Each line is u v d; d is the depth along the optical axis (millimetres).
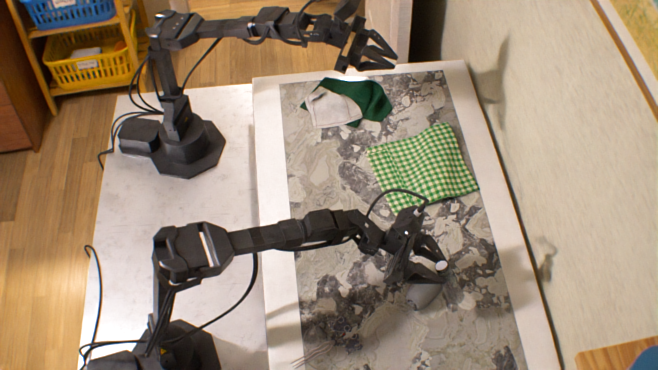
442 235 1527
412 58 2753
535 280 1452
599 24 1037
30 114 2639
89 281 1575
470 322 1395
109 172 1779
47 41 2712
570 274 1289
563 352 1350
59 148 2727
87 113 2845
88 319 1513
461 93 1798
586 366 840
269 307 1426
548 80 1306
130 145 1795
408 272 1254
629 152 992
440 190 1573
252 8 3248
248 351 1468
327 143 1696
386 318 1405
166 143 1727
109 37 2911
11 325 2224
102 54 2639
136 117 1825
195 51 3065
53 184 2611
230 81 2937
